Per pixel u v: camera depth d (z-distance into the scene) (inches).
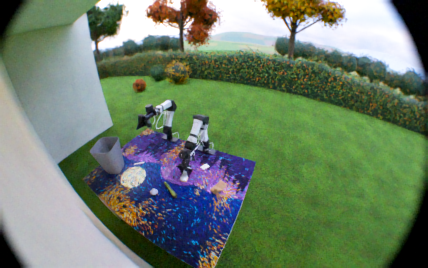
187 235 31.56
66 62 83.50
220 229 32.84
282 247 52.16
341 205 63.43
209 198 40.80
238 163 52.26
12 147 11.39
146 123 47.79
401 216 43.18
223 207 38.20
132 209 36.72
